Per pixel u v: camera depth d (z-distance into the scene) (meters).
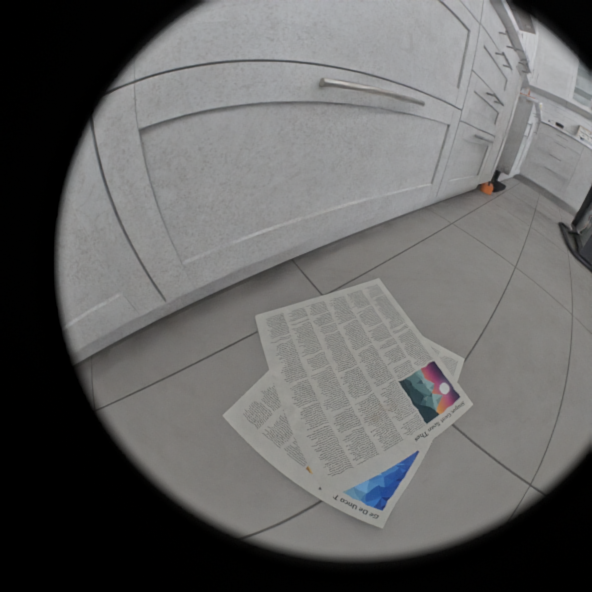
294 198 0.341
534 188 2.014
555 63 1.004
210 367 0.286
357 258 0.551
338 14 0.162
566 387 0.288
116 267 0.163
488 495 0.151
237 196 0.268
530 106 1.085
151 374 0.233
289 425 0.247
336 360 0.343
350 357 0.350
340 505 0.155
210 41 0.105
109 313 0.169
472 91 0.455
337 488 0.180
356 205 0.447
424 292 0.491
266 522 0.116
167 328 0.311
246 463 0.185
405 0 0.174
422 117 0.417
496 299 0.499
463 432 0.253
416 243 0.641
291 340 0.358
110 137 0.090
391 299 0.463
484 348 0.384
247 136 0.225
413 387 0.317
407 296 0.475
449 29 0.262
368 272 0.518
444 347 0.383
